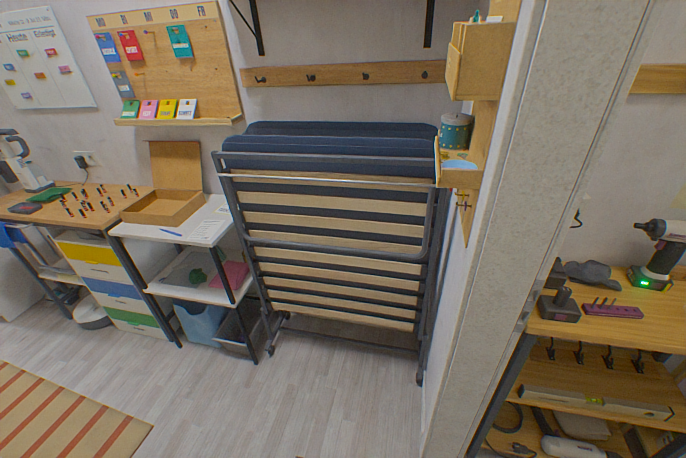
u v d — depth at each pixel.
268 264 1.353
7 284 2.003
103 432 1.416
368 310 1.385
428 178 0.936
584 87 0.404
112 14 1.138
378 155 0.936
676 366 1.068
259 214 1.186
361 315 1.425
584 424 1.157
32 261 2.134
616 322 0.735
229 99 1.224
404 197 1.003
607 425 1.139
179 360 1.723
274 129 1.150
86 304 2.010
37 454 1.348
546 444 1.120
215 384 1.593
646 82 0.634
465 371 0.815
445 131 0.747
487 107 0.591
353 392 1.518
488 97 0.514
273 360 1.692
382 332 1.804
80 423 1.455
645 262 0.877
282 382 1.583
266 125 1.153
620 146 0.728
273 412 1.459
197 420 1.446
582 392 0.960
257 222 1.214
